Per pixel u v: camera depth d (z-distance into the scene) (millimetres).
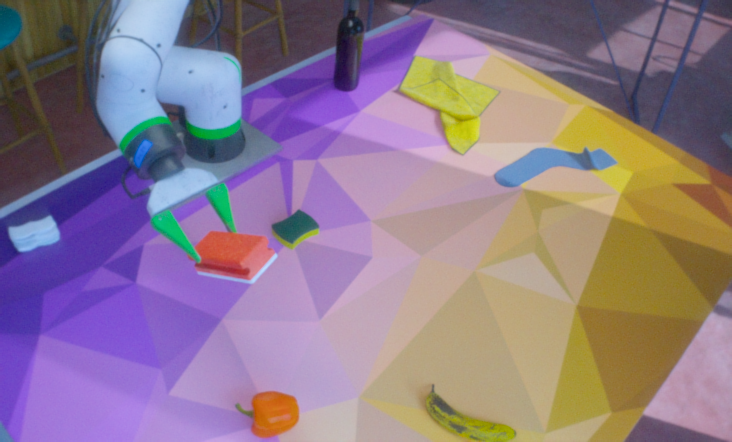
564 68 3731
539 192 1829
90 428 1217
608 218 1786
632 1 4509
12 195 2611
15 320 1362
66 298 1419
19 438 1180
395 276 1568
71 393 1263
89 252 1517
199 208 1654
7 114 2967
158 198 1232
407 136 1938
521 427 1323
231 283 1502
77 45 3044
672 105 3603
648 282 1636
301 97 2019
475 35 3876
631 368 1449
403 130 1956
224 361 1359
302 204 1701
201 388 1310
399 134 1941
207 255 1225
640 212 1818
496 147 1948
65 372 1293
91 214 1600
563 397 1381
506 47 3819
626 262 1677
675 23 4357
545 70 3690
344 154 1854
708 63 4017
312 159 1825
